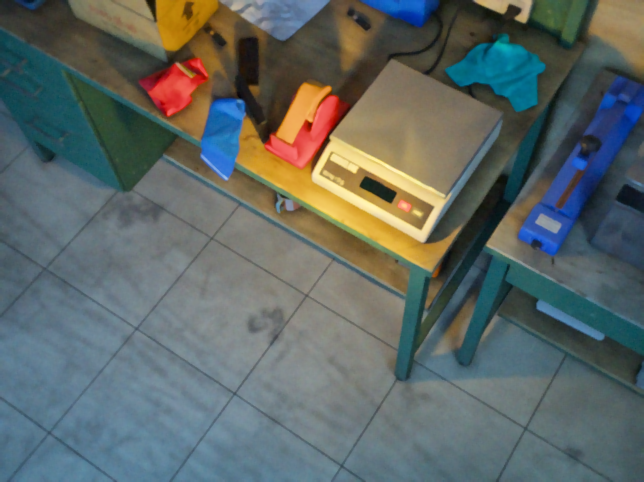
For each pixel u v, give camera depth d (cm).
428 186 166.0
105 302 259.6
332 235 249.4
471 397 241.3
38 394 245.7
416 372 245.4
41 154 281.2
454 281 242.7
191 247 268.4
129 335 253.9
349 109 186.7
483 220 250.5
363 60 195.2
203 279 262.6
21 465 235.9
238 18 202.7
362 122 174.3
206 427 239.2
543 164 185.3
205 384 245.5
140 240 270.2
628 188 161.2
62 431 240.0
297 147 180.9
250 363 248.3
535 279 177.9
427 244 170.6
